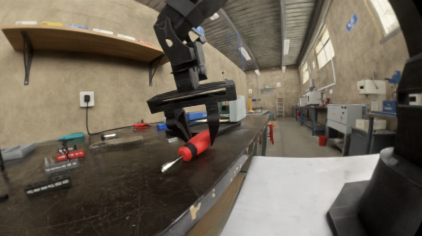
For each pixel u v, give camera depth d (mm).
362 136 695
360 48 782
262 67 7797
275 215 108
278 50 4942
